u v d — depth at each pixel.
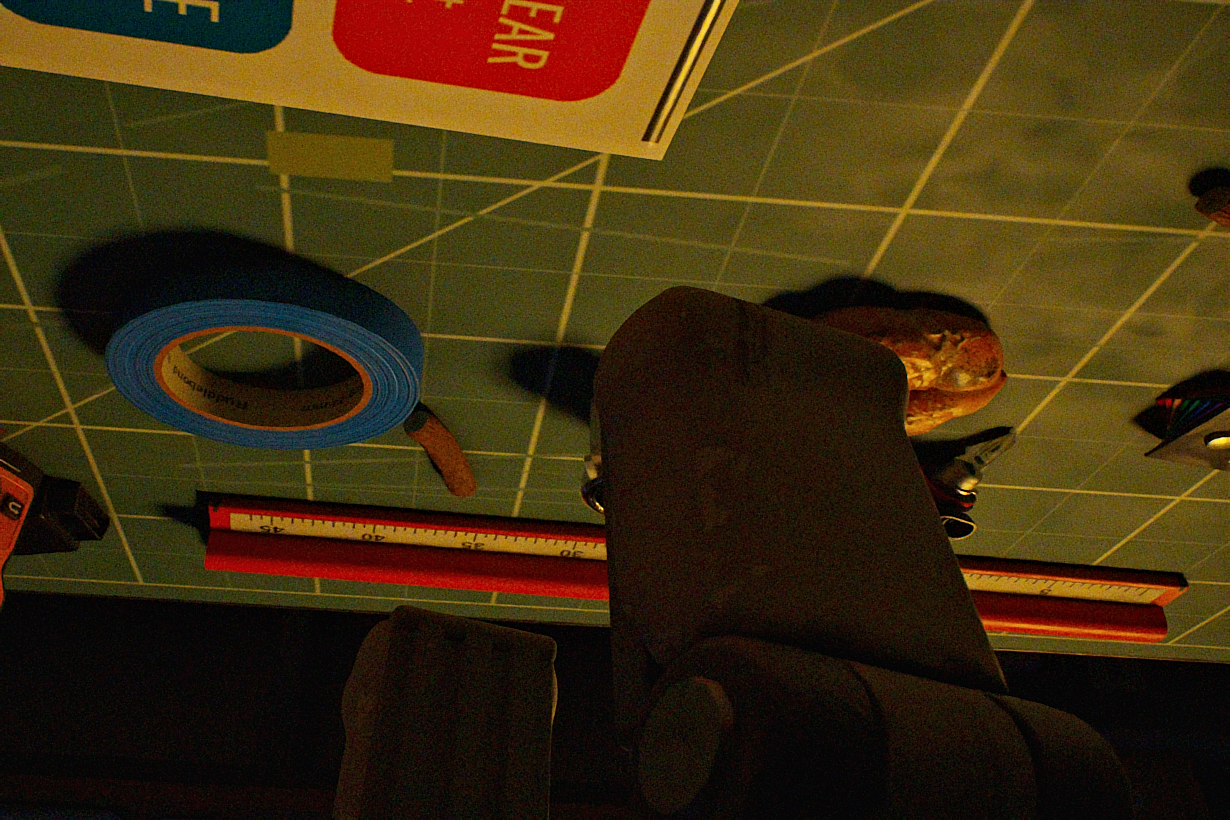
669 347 0.071
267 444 0.517
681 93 0.363
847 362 0.074
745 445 0.063
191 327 0.443
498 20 0.341
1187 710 2.524
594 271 0.440
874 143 0.378
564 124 0.376
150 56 0.357
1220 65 0.347
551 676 0.109
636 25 0.341
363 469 0.579
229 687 2.390
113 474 0.592
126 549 0.671
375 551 0.626
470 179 0.399
